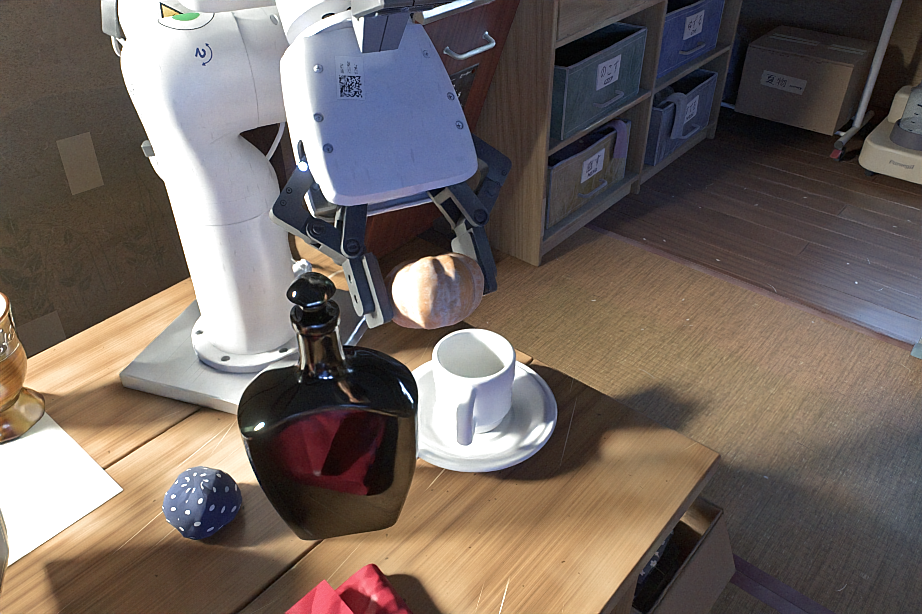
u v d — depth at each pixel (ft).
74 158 5.024
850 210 7.735
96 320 5.625
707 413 5.433
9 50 4.477
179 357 2.408
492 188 1.503
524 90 6.133
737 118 9.693
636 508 1.969
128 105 5.169
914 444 5.153
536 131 6.250
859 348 5.978
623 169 7.791
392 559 1.859
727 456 5.099
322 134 1.342
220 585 1.811
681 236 7.389
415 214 6.582
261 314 2.288
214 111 1.894
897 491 4.833
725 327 6.230
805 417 5.381
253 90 1.906
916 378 5.683
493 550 1.875
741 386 5.655
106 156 5.190
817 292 6.593
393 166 1.382
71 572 1.848
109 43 4.908
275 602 1.771
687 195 8.061
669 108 7.811
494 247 7.266
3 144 4.654
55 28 4.624
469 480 2.056
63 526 1.958
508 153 6.574
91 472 2.104
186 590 1.802
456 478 2.062
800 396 5.555
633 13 6.535
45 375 2.441
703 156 8.817
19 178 4.805
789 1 9.461
